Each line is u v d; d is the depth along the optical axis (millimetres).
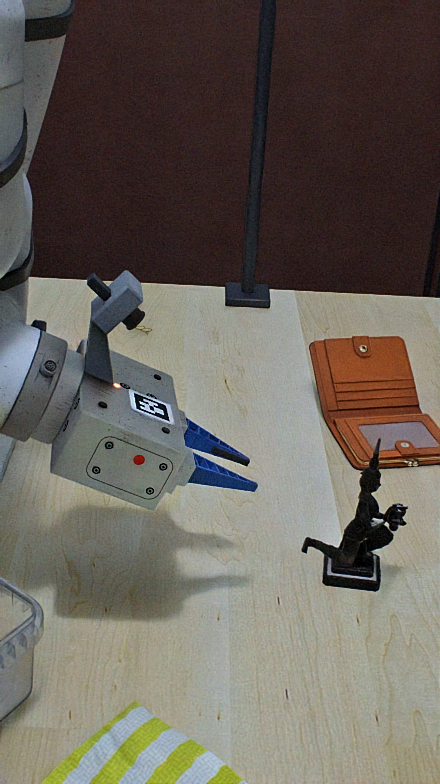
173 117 2245
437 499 878
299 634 707
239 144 2274
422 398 1056
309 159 2289
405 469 921
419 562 793
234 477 685
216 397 1030
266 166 2298
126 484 634
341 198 2334
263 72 1138
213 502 854
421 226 2365
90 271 2428
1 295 669
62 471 624
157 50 2175
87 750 588
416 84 2206
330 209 2347
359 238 2381
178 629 705
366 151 2279
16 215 584
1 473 862
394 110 2234
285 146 2275
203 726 624
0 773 583
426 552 806
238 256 2406
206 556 784
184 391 1039
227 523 826
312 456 933
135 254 2406
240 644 694
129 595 735
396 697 657
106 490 634
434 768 605
